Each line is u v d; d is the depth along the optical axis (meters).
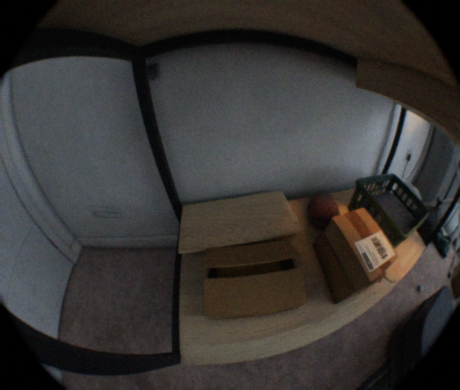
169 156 0.493
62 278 0.466
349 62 0.274
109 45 0.124
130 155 0.464
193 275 0.420
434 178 0.556
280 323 0.292
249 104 0.421
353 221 0.328
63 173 0.430
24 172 0.286
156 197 0.591
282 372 0.287
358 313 0.247
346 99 0.413
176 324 0.313
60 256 0.512
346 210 0.560
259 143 0.506
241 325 0.300
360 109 0.435
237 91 0.394
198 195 0.612
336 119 0.465
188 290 0.382
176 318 0.327
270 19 0.169
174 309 0.348
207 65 0.337
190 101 0.395
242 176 0.582
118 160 0.465
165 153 0.484
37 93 0.170
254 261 0.328
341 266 0.305
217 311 0.274
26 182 0.305
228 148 0.506
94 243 0.733
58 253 0.501
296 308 0.316
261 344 0.254
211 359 0.229
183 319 0.314
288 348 0.234
